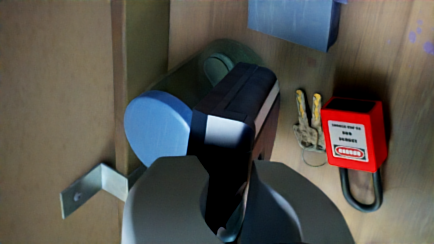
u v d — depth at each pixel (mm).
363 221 502
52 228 549
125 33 472
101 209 604
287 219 218
